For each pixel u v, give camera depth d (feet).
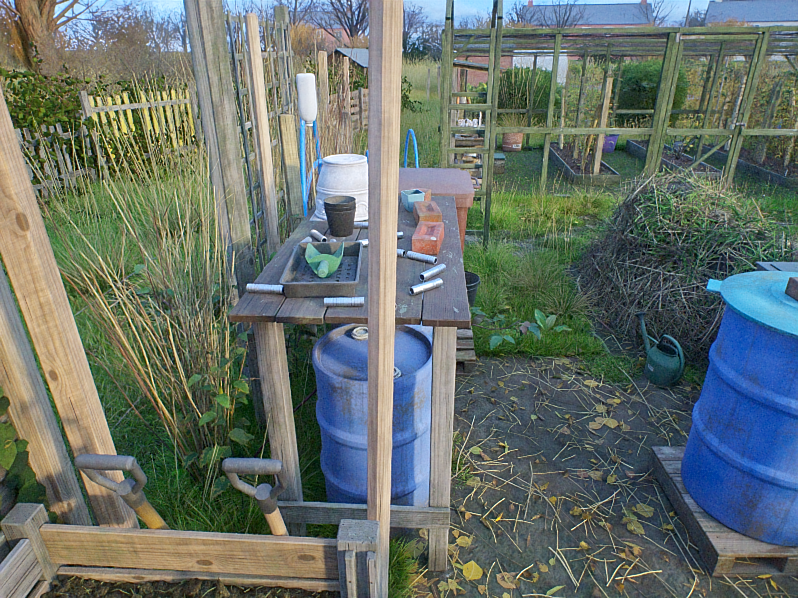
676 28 19.690
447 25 13.990
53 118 22.839
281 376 5.595
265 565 4.394
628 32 19.903
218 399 5.856
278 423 5.858
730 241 10.945
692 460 7.205
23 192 3.841
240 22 8.304
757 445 6.217
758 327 5.914
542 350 11.363
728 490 6.651
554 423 9.399
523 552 6.981
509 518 7.490
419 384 6.281
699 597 6.395
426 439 6.829
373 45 3.133
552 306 13.347
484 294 14.120
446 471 6.015
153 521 4.320
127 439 8.809
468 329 11.879
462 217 9.843
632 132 21.318
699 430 6.955
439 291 5.406
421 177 10.197
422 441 6.736
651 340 11.350
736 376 6.262
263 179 8.473
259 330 5.363
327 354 6.732
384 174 3.408
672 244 11.725
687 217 11.558
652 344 11.239
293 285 5.169
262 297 5.293
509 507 7.645
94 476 3.861
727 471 6.606
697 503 7.152
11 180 3.713
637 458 8.582
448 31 14.048
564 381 10.593
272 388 5.661
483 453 8.618
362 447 6.353
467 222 19.932
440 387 5.533
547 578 6.635
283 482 3.783
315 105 8.819
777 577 6.633
